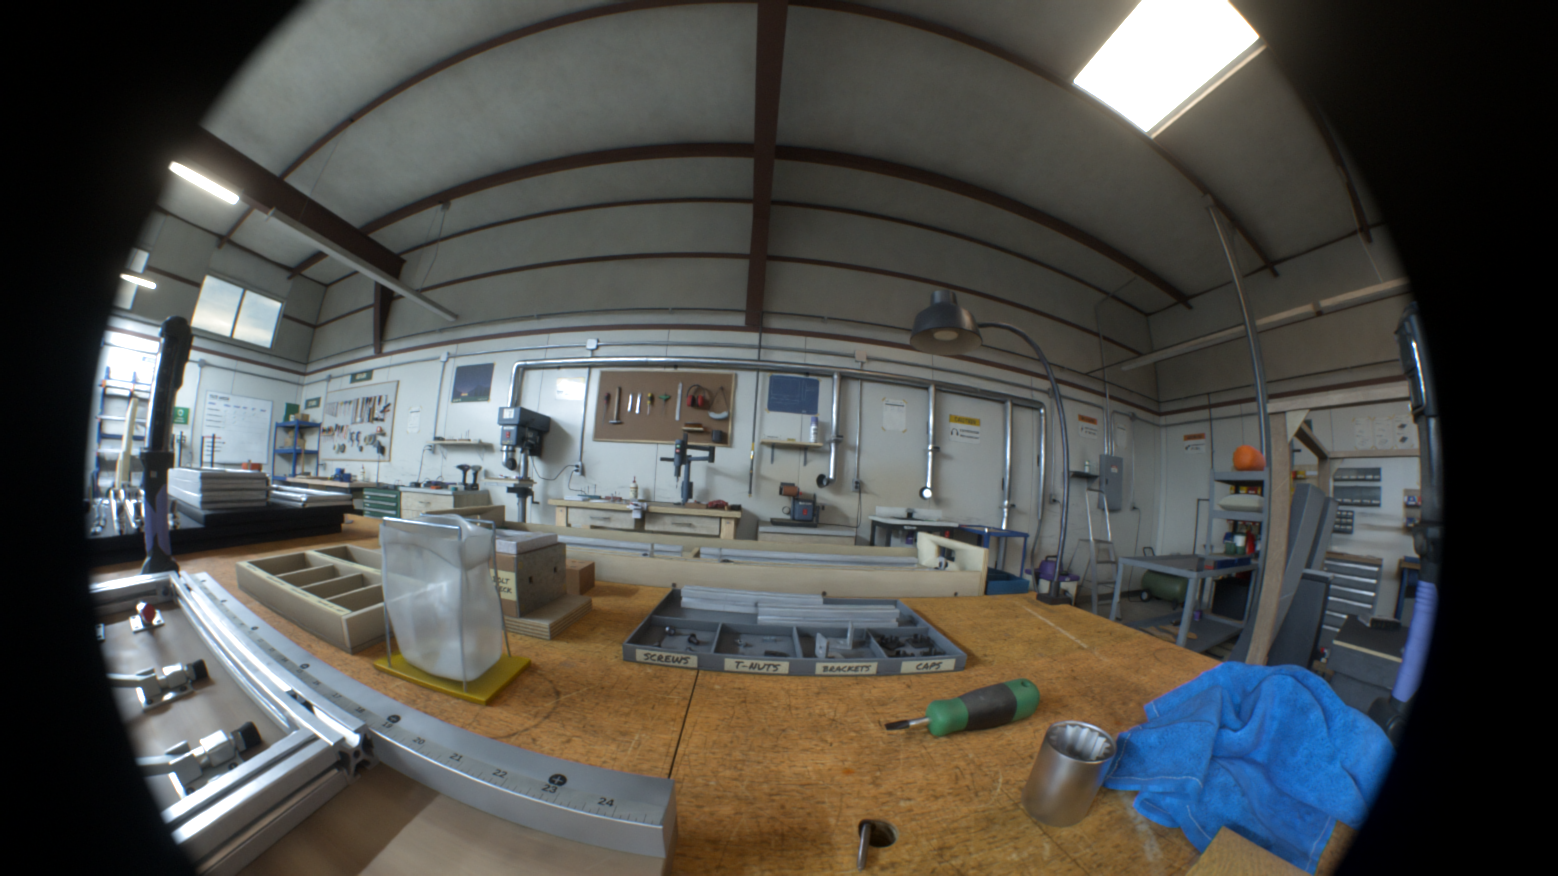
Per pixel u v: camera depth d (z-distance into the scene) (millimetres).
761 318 3131
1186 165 1065
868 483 3279
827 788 181
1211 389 2501
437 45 713
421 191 2117
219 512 229
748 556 783
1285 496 544
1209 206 1102
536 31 903
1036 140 1681
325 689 108
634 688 280
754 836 143
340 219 1747
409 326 3040
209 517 201
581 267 3121
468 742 126
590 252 3119
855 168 2411
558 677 275
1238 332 1419
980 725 222
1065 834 112
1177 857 60
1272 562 588
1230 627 1033
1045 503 3359
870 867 121
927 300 3257
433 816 90
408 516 2604
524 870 84
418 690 195
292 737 64
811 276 3210
